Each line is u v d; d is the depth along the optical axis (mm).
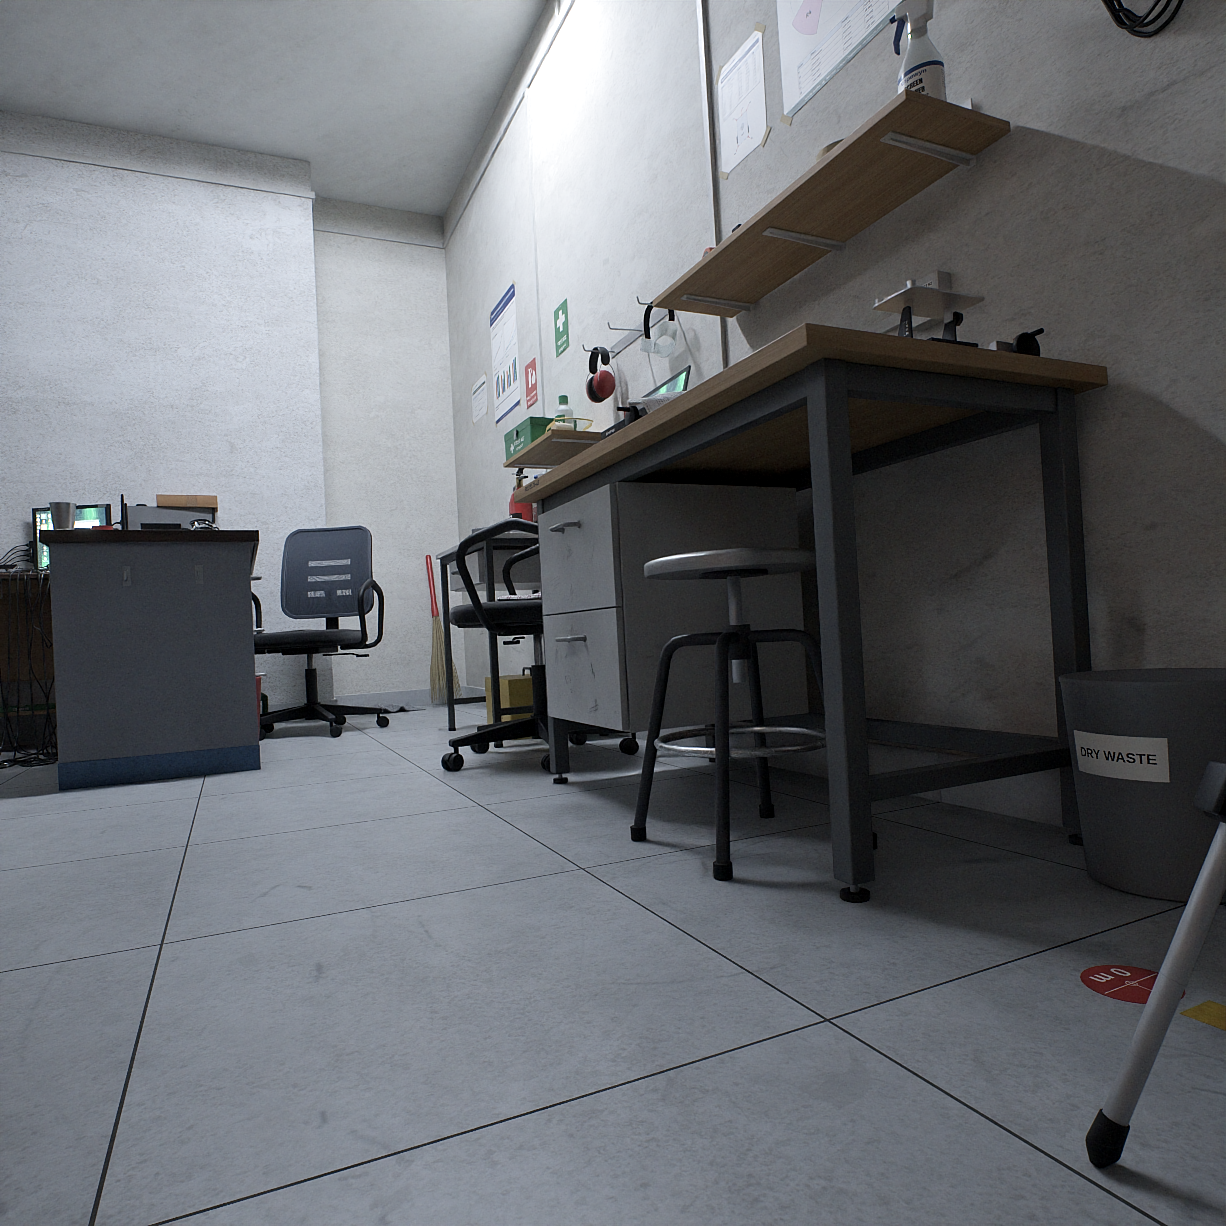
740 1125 610
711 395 1242
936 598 1643
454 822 1695
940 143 1458
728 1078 675
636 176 2731
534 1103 653
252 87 3803
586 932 1027
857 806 1080
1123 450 1283
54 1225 533
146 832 1745
